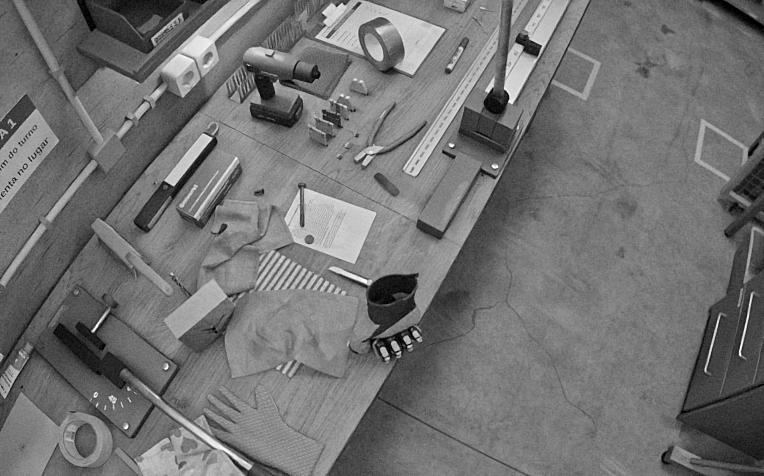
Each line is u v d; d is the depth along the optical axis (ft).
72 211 3.330
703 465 5.034
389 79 4.302
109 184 3.601
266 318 3.313
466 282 6.655
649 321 6.429
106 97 3.156
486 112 3.708
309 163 3.894
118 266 3.463
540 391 6.010
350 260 3.540
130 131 3.557
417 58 4.413
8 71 2.287
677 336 6.326
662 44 9.043
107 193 3.623
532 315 6.464
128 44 2.637
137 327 3.265
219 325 3.153
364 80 4.290
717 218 7.213
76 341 3.059
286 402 3.092
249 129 4.032
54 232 3.231
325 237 3.613
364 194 3.783
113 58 2.603
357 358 3.239
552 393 5.997
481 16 4.737
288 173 3.850
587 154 7.654
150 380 3.042
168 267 3.477
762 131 8.168
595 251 6.898
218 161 3.685
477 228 7.014
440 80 4.315
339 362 3.197
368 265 3.532
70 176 3.166
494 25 4.683
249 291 3.412
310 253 3.561
